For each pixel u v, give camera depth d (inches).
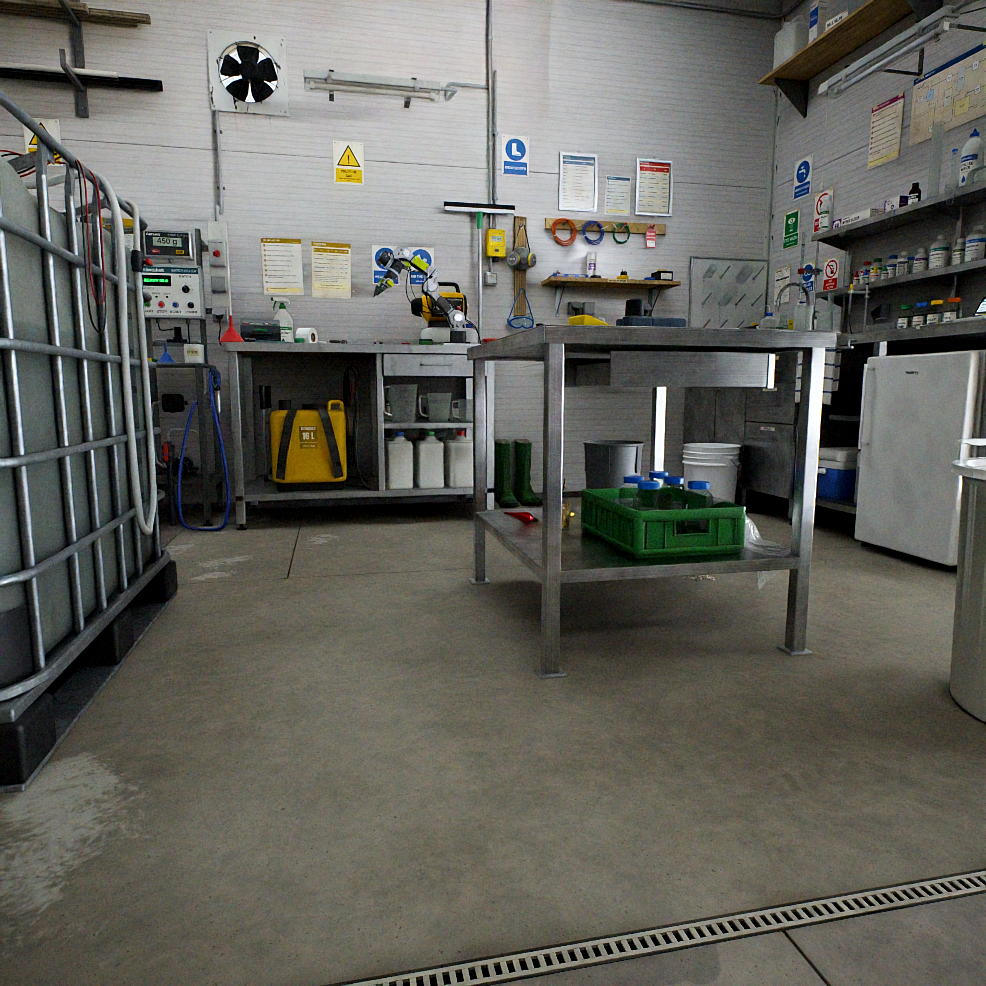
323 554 112.43
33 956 32.47
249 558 109.74
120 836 41.22
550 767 48.79
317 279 152.81
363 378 157.91
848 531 130.95
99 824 42.37
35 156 54.32
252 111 145.19
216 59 142.46
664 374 72.02
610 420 172.11
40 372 53.03
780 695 60.35
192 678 63.90
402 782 46.92
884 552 113.89
